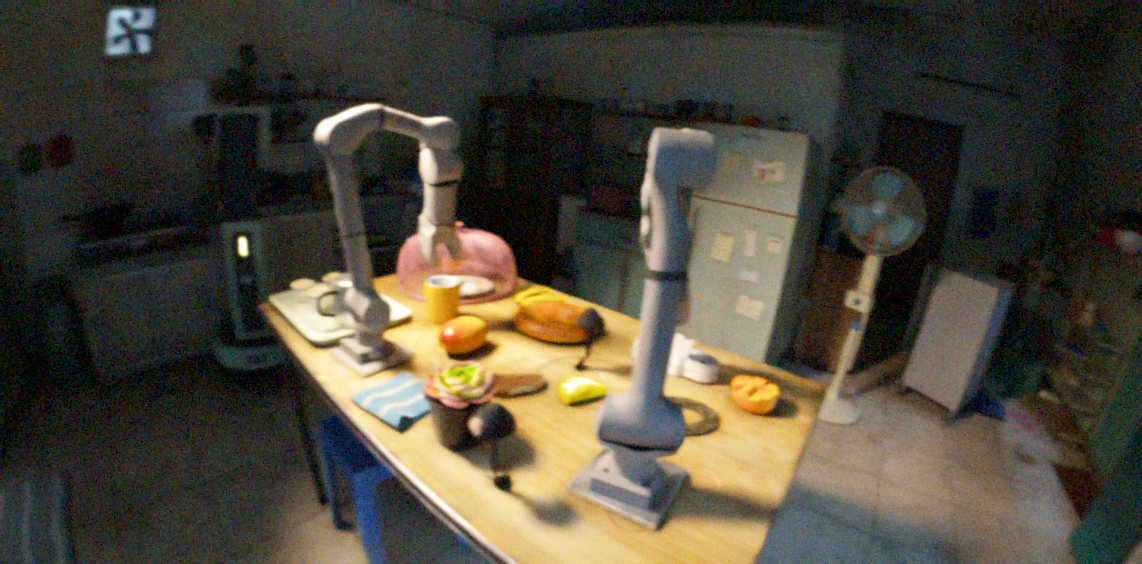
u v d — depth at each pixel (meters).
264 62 2.186
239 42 2.006
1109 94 1.692
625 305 2.735
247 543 1.027
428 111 3.323
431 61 3.191
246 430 1.529
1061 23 2.110
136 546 0.822
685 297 0.842
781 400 0.879
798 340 2.725
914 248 4.059
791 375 0.992
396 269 3.075
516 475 0.616
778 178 1.888
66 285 1.463
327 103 2.631
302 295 1.072
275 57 2.232
